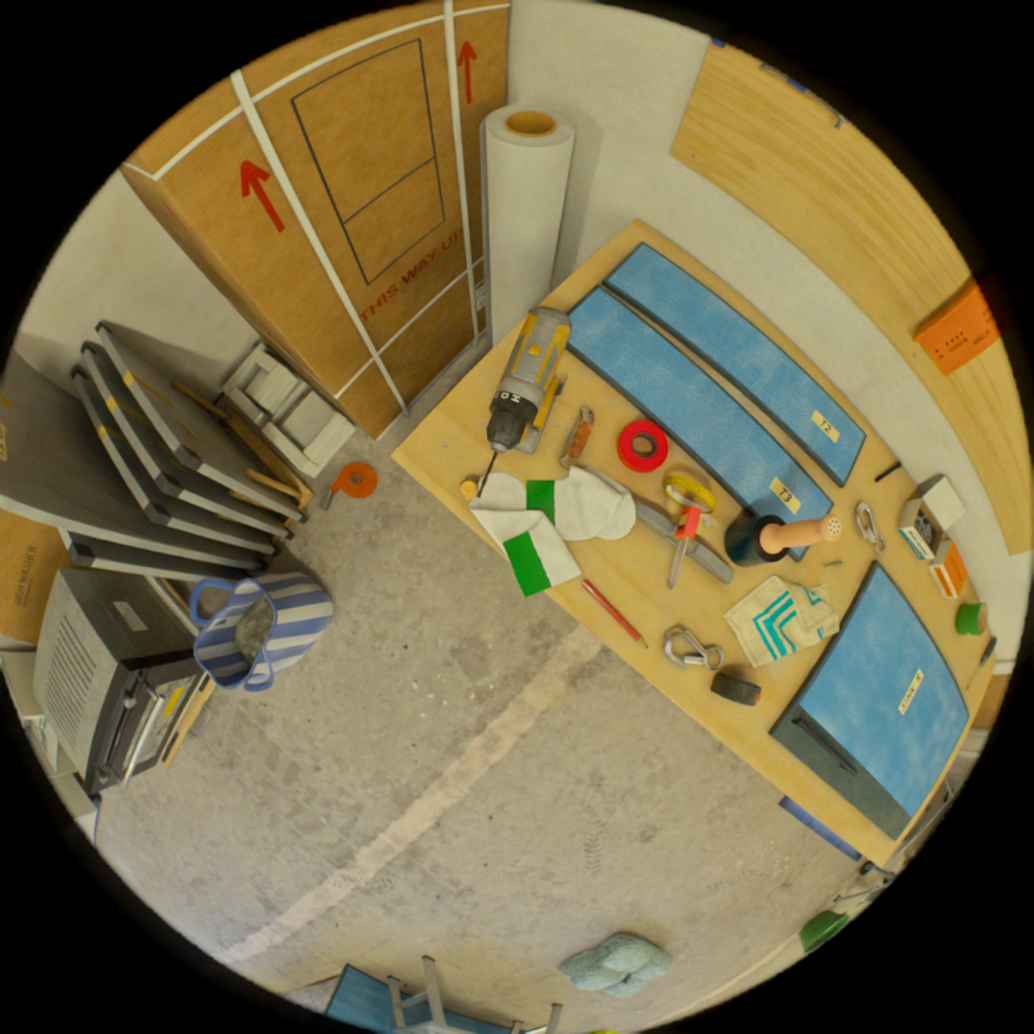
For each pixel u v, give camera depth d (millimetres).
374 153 592
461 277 1157
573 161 806
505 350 794
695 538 760
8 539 784
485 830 1408
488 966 1317
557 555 744
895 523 769
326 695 1457
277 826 1388
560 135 604
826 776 690
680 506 766
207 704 1439
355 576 1505
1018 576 531
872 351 657
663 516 719
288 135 435
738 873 1378
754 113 419
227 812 1385
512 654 1484
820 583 753
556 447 774
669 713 1464
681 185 687
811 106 306
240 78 253
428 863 1386
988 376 403
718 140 524
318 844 1384
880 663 717
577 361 793
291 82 342
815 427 771
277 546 1459
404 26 344
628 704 1467
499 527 748
